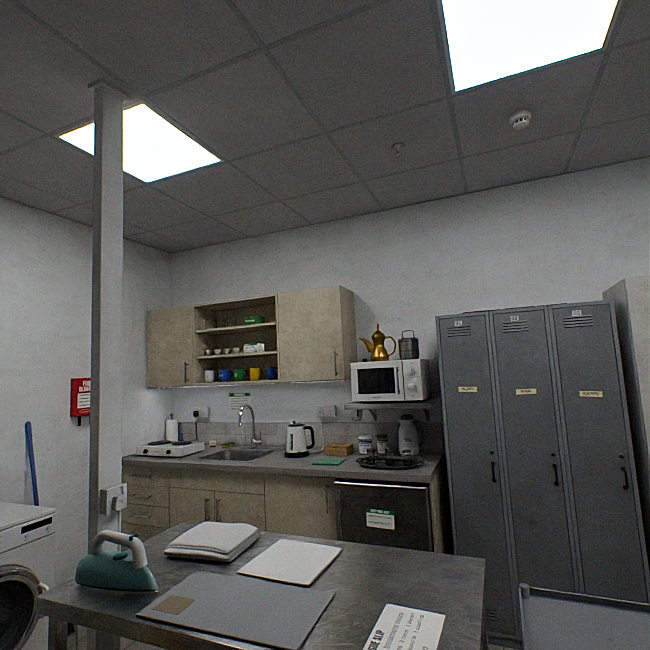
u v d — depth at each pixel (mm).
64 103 1748
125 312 3367
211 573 1246
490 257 2777
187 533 1481
